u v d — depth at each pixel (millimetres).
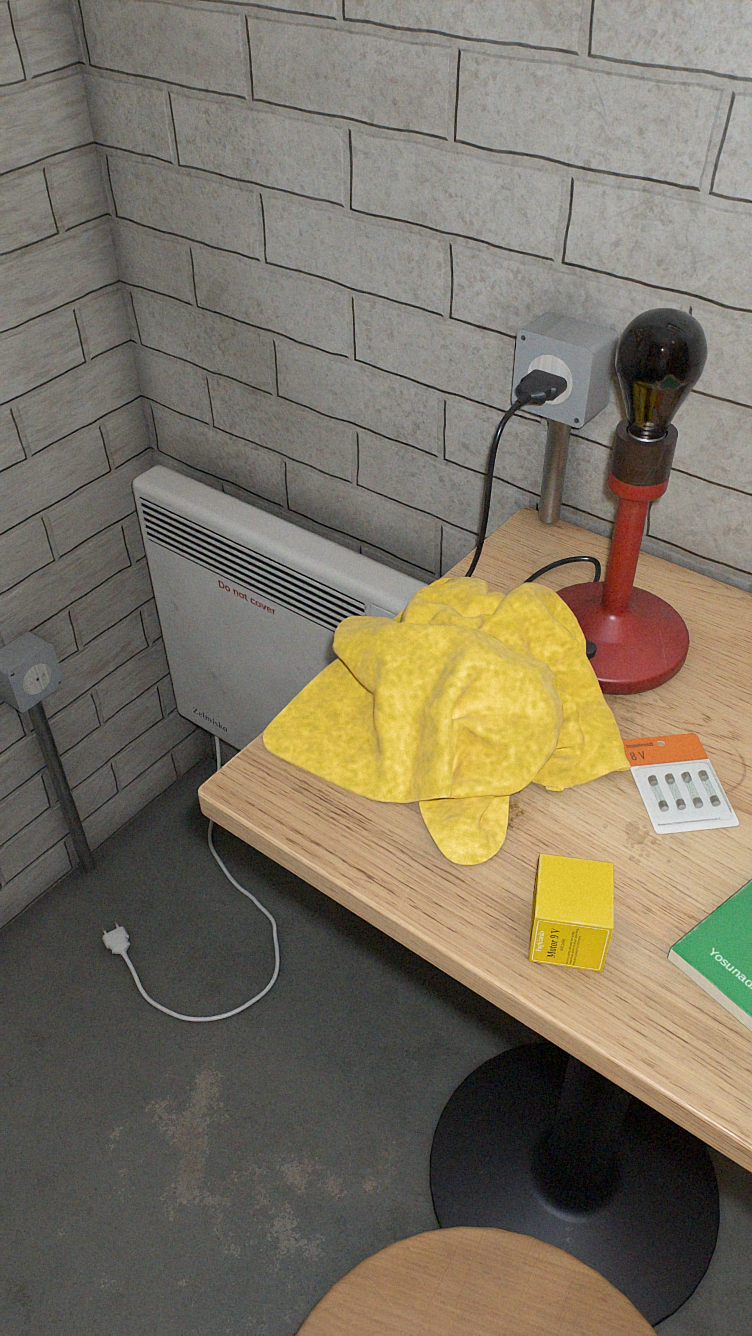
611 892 629
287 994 1453
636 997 631
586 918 616
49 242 1127
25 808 1470
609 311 854
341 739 790
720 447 859
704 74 711
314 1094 1347
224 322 1151
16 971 1488
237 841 1651
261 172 1000
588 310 865
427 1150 1292
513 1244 794
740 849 710
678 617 863
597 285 848
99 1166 1286
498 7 773
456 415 1017
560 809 739
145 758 1648
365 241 969
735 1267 1189
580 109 777
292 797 752
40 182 1090
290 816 739
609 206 804
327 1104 1337
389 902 684
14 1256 1213
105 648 1467
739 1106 581
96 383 1259
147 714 1606
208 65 969
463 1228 804
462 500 1075
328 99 908
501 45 787
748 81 697
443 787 713
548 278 872
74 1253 1214
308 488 1219
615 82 751
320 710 813
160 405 1310
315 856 713
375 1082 1357
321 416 1137
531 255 870
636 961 649
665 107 739
